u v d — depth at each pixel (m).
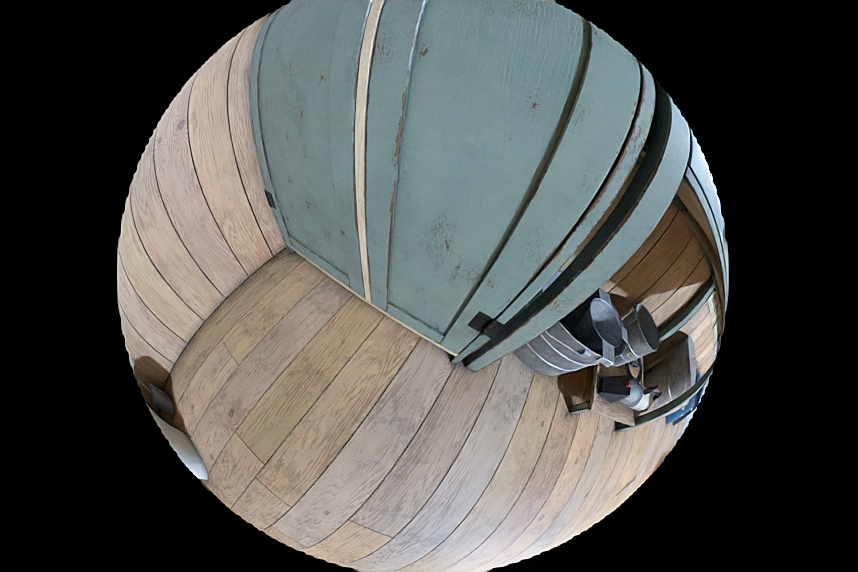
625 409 0.394
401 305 0.525
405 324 0.577
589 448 0.400
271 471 0.270
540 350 0.527
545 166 0.170
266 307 0.594
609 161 0.121
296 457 0.333
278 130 0.318
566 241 0.202
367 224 0.369
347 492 0.301
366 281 0.524
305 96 0.231
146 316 0.179
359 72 0.171
